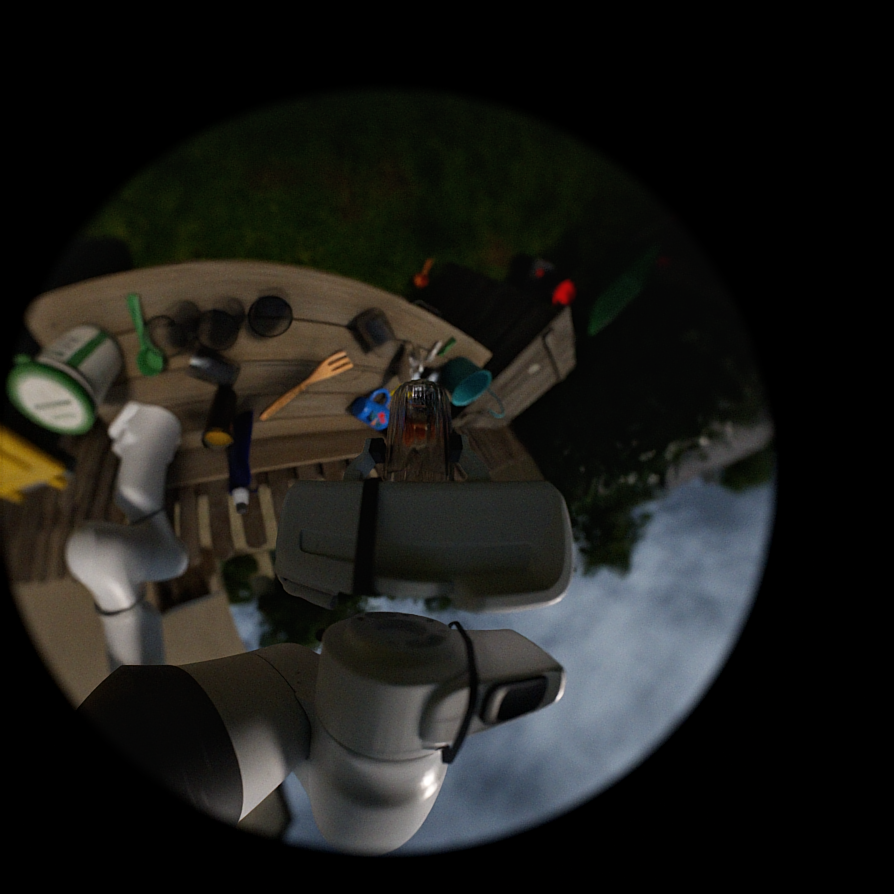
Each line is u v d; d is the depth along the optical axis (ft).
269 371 1.054
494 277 2.310
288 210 0.709
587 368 3.807
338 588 0.277
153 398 0.622
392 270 2.087
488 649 0.190
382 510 0.335
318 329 0.935
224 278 0.390
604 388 3.501
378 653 0.173
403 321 1.087
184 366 0.636
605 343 2.781
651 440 2.141
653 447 2.159
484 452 4.258
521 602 0.170
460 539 0.273
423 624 0.275
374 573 0.271
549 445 5.915
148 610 0.321
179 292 0.301
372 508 0.325
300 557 0.321
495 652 0.174
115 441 0.481
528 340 1.620
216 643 8.851
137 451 0.539
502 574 0.223
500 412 3.444
